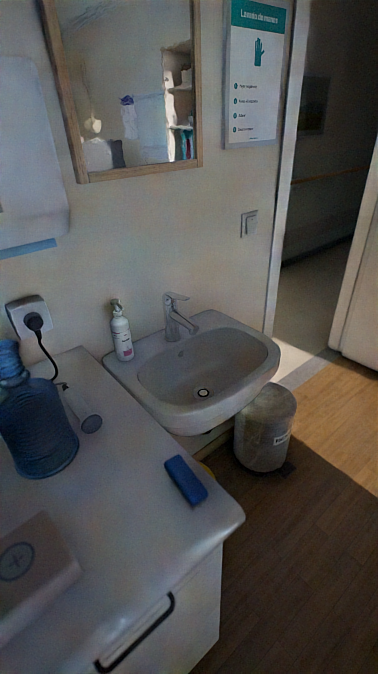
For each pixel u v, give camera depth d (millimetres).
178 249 981
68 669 360
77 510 510
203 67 791
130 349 918
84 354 865
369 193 1758
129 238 862
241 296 1275
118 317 862
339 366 2176
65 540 472
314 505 1402
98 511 507
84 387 754
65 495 532
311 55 2650
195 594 641
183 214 939
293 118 1035
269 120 970
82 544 467
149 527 483
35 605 382
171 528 480
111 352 972
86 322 887
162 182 854
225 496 518
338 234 4161
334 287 3187
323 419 1801
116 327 864
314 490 1459
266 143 1001
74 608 403
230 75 827
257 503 1422
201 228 1003
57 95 631
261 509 1399
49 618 396
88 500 523
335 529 1314
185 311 1113
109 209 795
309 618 1080
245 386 823
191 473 518
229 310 1264
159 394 996
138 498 522
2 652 370
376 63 3214
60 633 383
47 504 520
